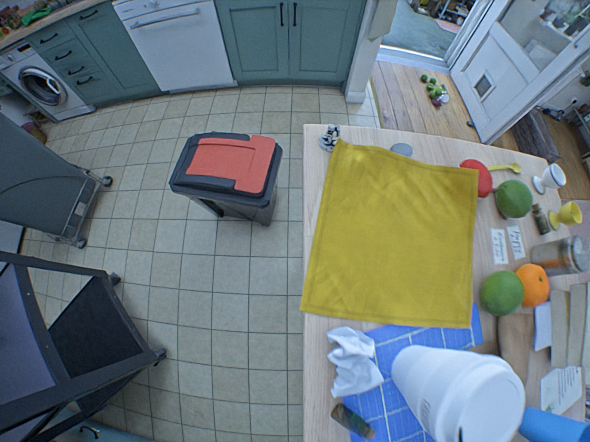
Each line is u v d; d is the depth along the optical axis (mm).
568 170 1535
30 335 369
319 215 289
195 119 1421
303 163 315
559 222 291
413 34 1975
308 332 245
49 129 1406
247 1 860
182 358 962
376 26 867
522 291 208
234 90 1518
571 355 187
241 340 1018
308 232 283
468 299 257
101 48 922
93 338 778
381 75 1650
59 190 845
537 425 160
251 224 1207
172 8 810
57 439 465
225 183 725
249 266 1137
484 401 102
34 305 421
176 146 1347
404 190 306
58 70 937
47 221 800
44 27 638
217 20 937
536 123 1300
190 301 1061
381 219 291
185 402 883
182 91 1502
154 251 1130
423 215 296
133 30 868
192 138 839
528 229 300
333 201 296
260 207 789
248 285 1107
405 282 266
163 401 870
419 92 1618
